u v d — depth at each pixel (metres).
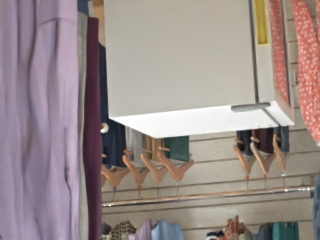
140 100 2.297
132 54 2.318
